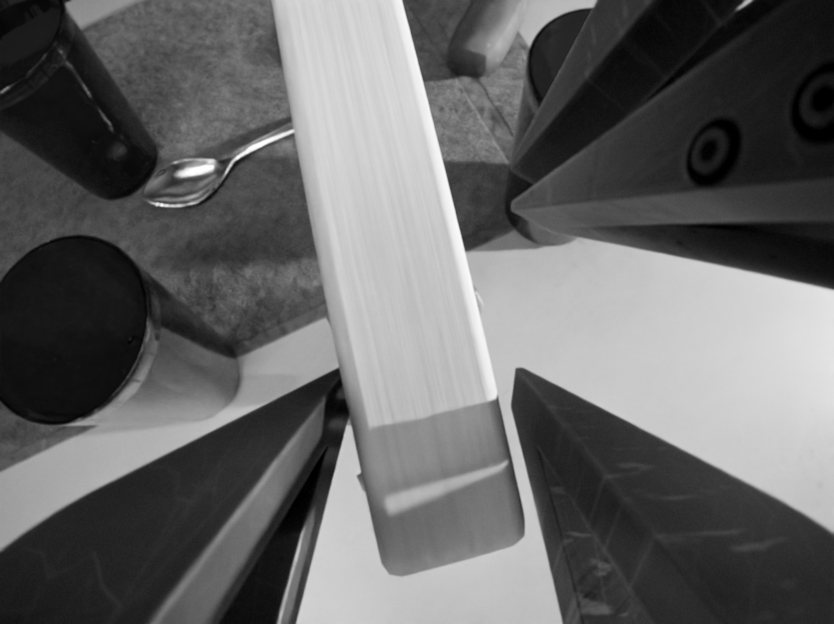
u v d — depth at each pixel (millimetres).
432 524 86
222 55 442
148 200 383
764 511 52
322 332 384
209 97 431
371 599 338
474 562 344
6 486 356
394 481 87
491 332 383
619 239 73
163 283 390
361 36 99
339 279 91
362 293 91
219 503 56
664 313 385
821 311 384
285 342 382
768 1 60
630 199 53
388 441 88
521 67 435
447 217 95
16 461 357
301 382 375
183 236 399
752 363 375
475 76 418
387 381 89
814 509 347
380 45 99
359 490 356
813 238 52
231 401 372
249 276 391
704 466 63
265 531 63
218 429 74
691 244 64
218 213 404
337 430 99
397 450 87
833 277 53
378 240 93
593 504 66
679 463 64
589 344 380
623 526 57
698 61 65
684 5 52
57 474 358
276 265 393
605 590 73
